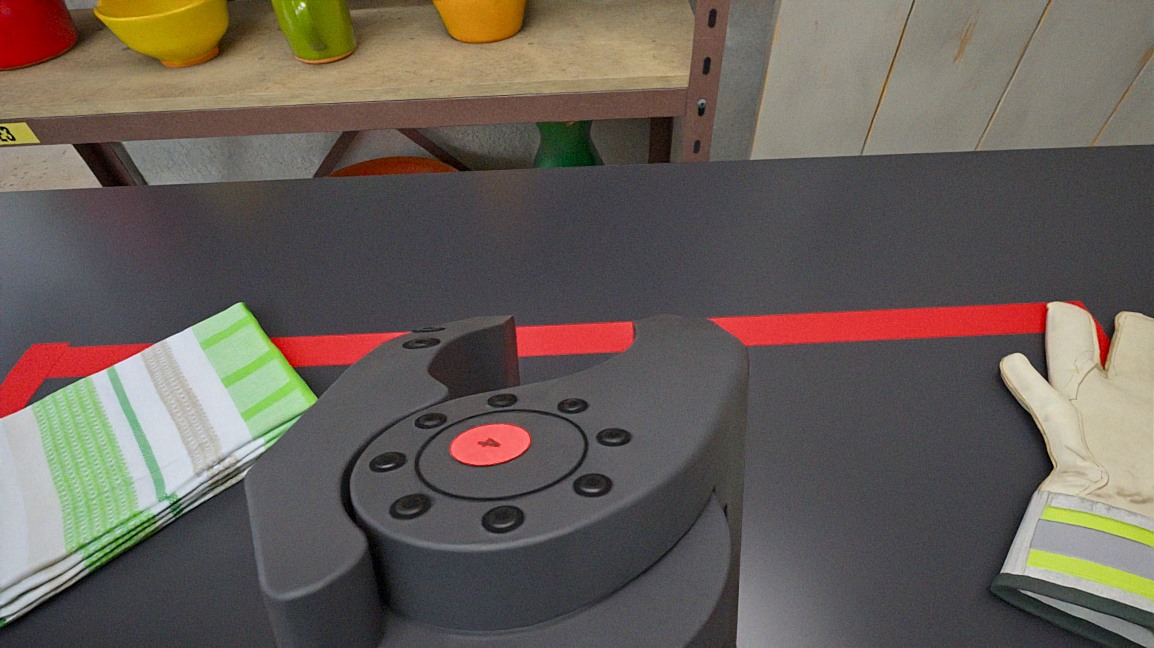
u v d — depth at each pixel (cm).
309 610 6.2
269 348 47.9
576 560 7.1
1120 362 44.2
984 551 36.8
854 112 76.6
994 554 36.7
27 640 35.0
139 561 38.0
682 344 12.5
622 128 110.0
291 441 9.2
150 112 70.4
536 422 9.4
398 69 72.2
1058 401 41.4
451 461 8.4
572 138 87.5
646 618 7.2
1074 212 59.0
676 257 56.3
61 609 36.2
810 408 44.4
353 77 71.1
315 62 73.4
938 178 63.6
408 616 7.3
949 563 36.4
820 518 38.6
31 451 42.3
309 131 72.7
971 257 55.0
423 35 79.0
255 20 84.6
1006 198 60.9
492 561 6.7
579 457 8.3
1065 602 34.3
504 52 74.6
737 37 98.5
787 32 69.5
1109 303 50.6
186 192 66.2
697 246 57.2
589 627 7.2
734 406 10.5
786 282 53.5
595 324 50.8
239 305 51.2
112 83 72.3
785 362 47.4
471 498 7.5
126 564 37.9
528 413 9.7
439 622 7.1
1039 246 55.8
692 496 8.5
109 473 40.6
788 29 69.2
